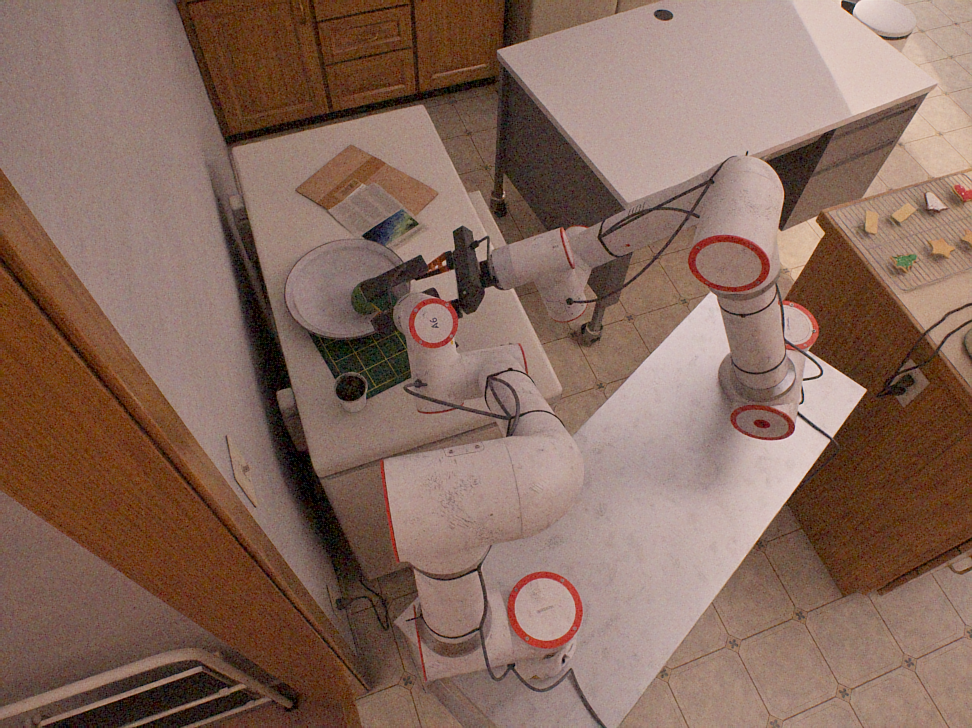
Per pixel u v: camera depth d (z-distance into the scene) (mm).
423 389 1158
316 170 1840
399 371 1522
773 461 1469
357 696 1962
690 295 2723
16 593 1012
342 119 3222
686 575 1343
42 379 498
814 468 2089
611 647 1274
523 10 2907
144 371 615
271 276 1656
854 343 1779
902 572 1844
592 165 2054
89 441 577
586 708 1220
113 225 707
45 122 578
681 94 2211
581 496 1424
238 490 957
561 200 2398
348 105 3072
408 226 1738
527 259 1300
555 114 2152
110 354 533
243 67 2763
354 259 1653
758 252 1009
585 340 2565
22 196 479
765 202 1046
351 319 1579
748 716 1956
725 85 2239
